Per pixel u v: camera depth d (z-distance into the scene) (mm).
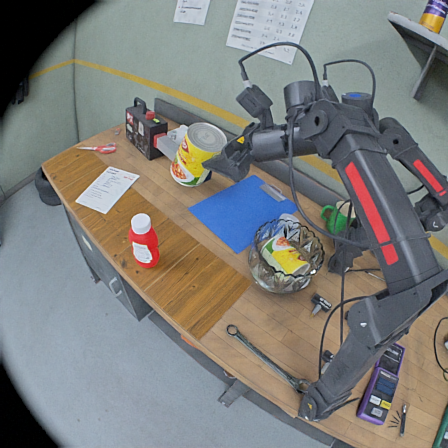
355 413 529
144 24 892
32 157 1593
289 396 531
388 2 458
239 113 972
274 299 692
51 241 1461
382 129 468
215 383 1276
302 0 573
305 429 1026
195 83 986
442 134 624
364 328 286
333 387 383
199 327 584
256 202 911
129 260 638
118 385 1087
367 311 279
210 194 882
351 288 782
